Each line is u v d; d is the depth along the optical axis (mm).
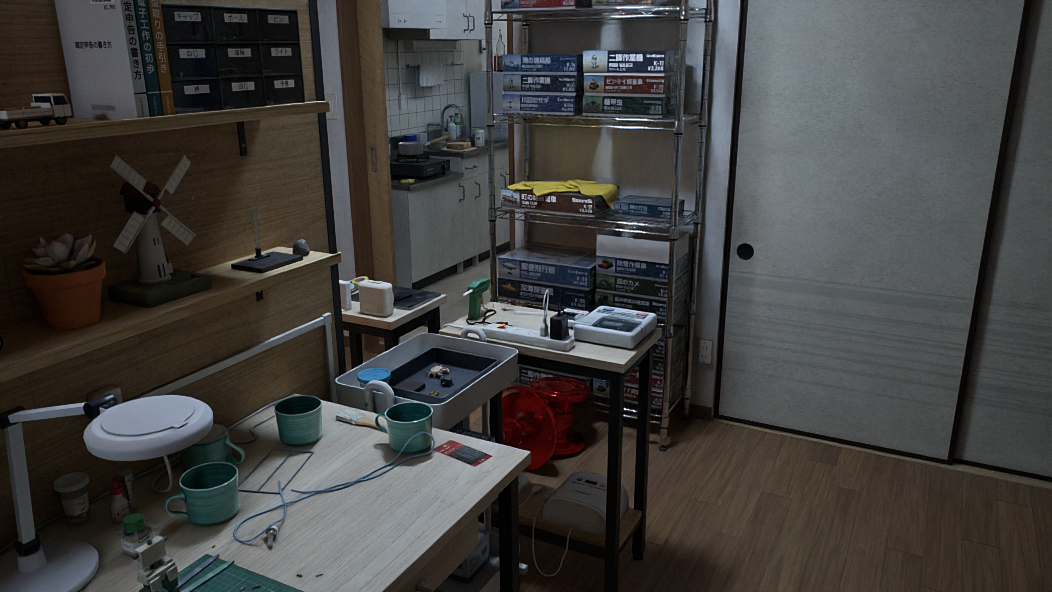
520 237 3460
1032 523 2559
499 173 5656
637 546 2380
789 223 2940
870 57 2672
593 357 2007
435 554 1275
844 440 3060
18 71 1195
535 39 3184
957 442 2899
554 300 3093
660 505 2677
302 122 1728
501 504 1559
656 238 3090
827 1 2687
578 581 2302
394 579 1180
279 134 1673
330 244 1858
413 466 1495
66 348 1139
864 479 2825
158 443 890
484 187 5498
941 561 2376
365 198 3899
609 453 2077
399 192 4751
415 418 1599
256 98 1444
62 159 1272
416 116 5596
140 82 1198
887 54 2647
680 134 2679
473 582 2141
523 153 3345
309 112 1503
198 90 1307
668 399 2977
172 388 1506
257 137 1622
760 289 3056
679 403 3310
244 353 1655
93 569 1188
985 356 2780
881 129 2715
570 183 3089
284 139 1688
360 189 3856
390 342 2326
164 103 1239
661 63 2705
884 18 2623
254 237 1650
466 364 2079
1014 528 2533
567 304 3070
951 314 2768
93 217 1331
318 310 1854
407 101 5482
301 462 1513
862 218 2819
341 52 3627
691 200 3064
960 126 2605
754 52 2838
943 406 2861
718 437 3134
